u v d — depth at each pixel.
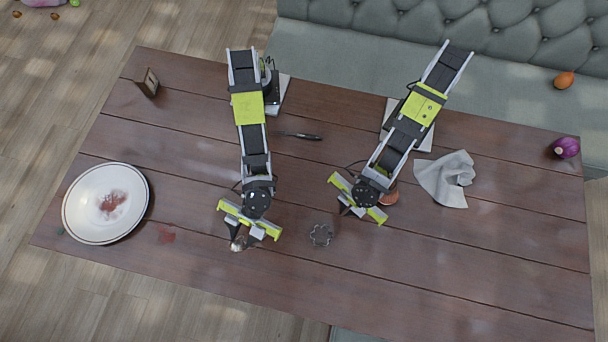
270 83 1.079
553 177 1.044
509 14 1.442
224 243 0.962
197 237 0.968
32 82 2.052
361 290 0.917
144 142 1.081
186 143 1.080
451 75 0.645
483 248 0.962
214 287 0.918
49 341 1.527
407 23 1.583
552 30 1.451
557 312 0.900
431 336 0.876
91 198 1.004
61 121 1.952
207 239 0.966
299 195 1.017
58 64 2.103
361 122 1.113
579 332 0.882
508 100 1.539
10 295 1.598
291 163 1.056
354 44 1.655
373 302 0.906
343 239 0.969
